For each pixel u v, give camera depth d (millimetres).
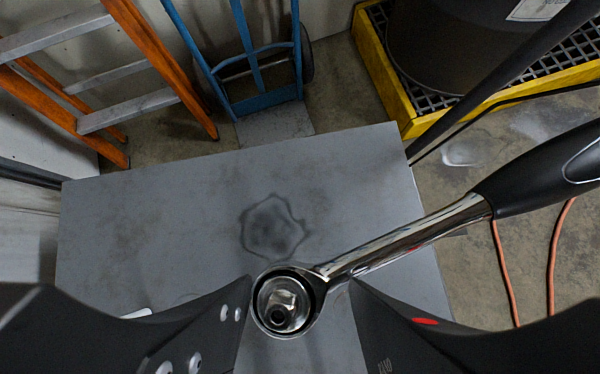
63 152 1018
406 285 388
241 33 769
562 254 896
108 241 461
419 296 382
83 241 467
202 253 436
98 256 456
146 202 470
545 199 121
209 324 79
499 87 308
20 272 717
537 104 1027
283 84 1185
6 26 794
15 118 869
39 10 780
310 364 378
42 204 828
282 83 1187
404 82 956
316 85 1164
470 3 631
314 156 452
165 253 443
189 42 711
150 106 883
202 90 981
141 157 1184
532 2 574
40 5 769
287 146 463
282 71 1202
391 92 995
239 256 427
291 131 1120
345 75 1158
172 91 894
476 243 936
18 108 890
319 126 1116
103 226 469
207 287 422
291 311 111
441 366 52
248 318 403
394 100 992
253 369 386
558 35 236
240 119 1163
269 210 439
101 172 1191
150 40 749
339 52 1190
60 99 1089
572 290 868
